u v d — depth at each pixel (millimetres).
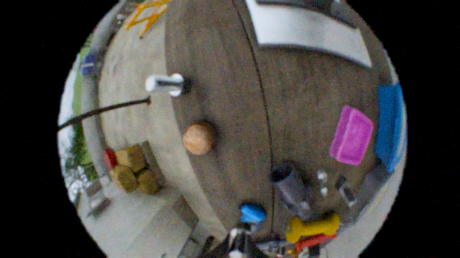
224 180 185
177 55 134
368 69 54
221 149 167
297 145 138
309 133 129
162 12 650
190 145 135
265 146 150
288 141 140
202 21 106
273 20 78
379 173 66
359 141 96
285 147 143
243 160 164
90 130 1707
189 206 1722
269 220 203
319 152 132
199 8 95
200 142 131
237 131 152
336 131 116
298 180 116
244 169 169
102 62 1234
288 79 116
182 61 136
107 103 1708
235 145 159
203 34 115
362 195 99
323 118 118
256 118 141
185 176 1452
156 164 1523
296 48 97
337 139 112
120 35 904
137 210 985
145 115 1306
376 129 79
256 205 191
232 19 99
